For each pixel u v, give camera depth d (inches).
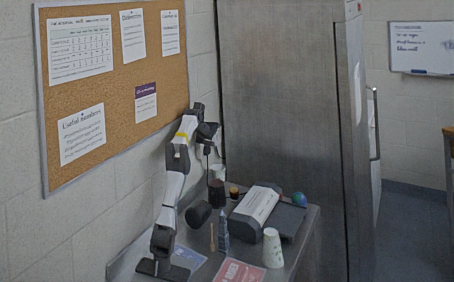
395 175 129.75
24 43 42.77
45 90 44.32
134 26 58.94
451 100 120.00
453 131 86.91
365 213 77.78
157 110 63.16
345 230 69.85
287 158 74.76
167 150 59.36
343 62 68.19
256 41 77.65
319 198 71.45
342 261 69.46
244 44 79.22
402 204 123.34
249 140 79.34
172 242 52.17
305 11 71.72
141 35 60.35
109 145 53.01
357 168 71.11
